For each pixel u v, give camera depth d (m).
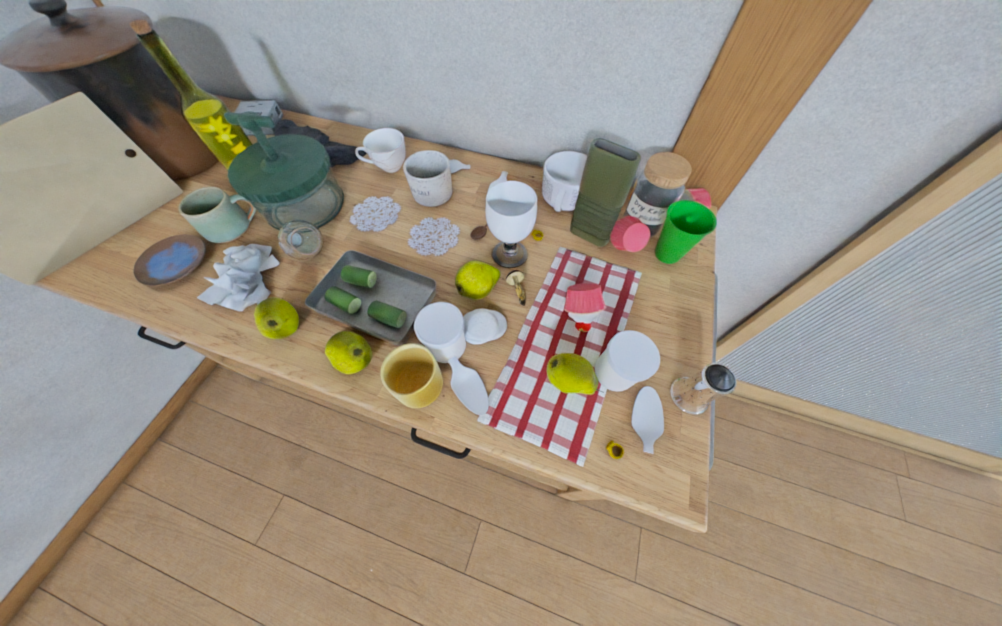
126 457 1.205
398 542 1.128
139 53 0.627
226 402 1.360
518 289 0.619
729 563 1.100
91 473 1.124
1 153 0.548
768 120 0.588
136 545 1.123
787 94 0.550
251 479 1.222
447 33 0.652
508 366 0.560
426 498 1.192
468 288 0.586
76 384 1.024
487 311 0.591
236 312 0.616
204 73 0.937
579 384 0.485
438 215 0.738
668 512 0.460
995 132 0.516
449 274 0.659
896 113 0.535
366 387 0.546
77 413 1.045
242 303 0.618
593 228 0.662
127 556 1.108
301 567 1.096
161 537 1.134
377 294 0.633
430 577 1.082
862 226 0.697
